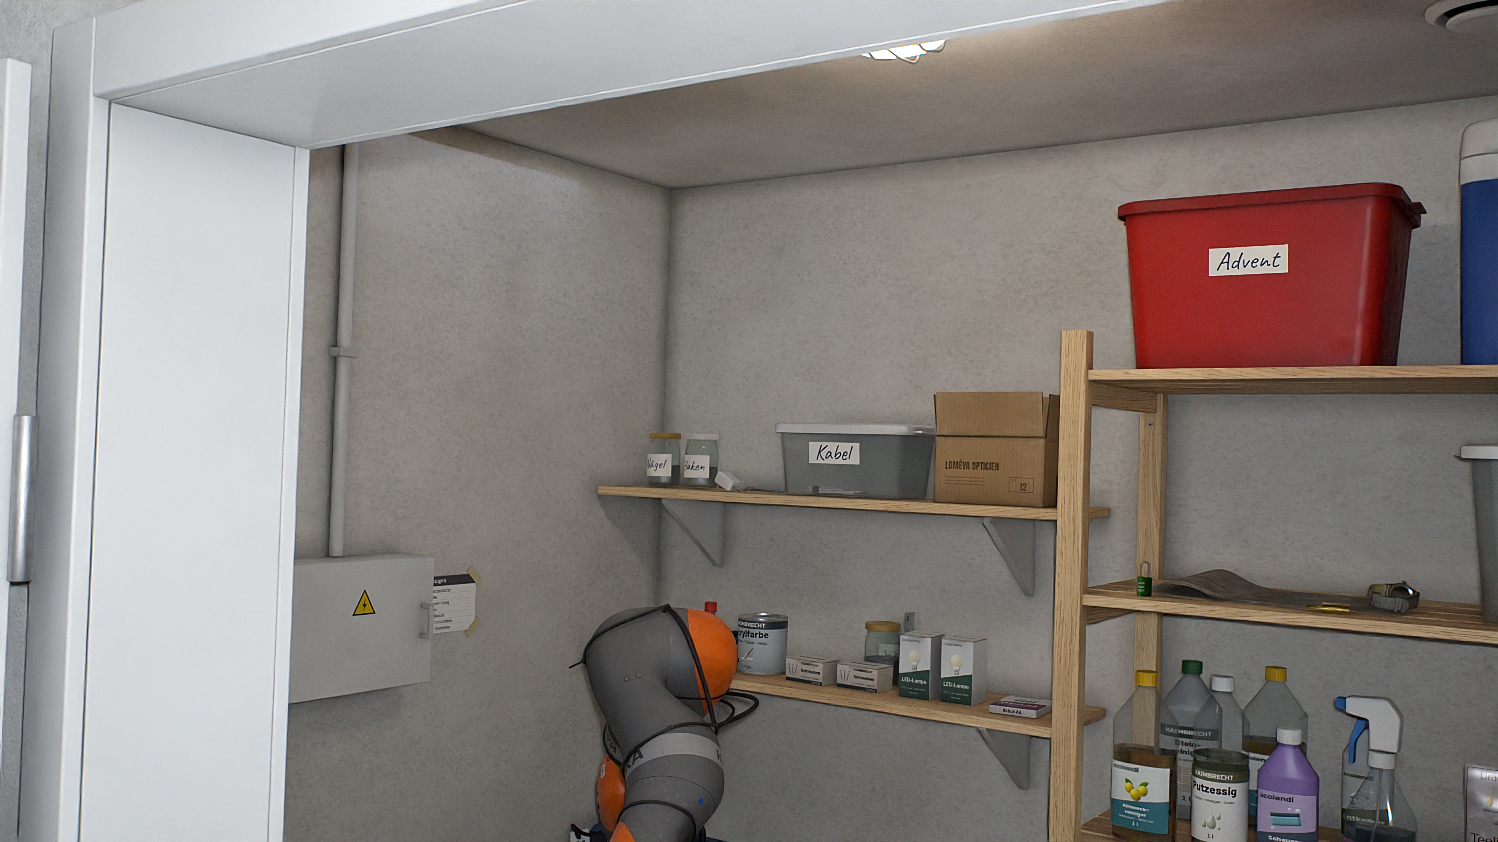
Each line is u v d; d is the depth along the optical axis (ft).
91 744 2.389
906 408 8.538
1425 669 6.753
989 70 6.510
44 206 2.532
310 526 7.172
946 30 1.863
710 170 9.008
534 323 8.575
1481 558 6.626
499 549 8.342
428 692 7.875
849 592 8.733
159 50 2.249
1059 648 6.487
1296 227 6.133
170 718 2.515
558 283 8.756
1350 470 6.992
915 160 8.516
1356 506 6.969
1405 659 6.808
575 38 1.951
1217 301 6.340
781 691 8.077
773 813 9.015
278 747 2.713
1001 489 7.418
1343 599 6.476
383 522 7.582
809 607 8.909
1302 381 6.112
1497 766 6.553
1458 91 6.618
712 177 9.234
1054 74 6.543
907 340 8.552
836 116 7.478
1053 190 8.012
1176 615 7.491
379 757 7.579
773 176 9.139
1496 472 6.602
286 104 2.387
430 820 7.900
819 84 6.847
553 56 2.044
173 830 2.523
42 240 2.532
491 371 8.266
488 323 8.239
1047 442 7.311
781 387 9.106
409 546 7.742
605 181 9.132
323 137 2.637
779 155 8.494
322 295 7.218
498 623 8.343
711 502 9.219
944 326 8.402
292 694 6.739
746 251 9.320
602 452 9.141
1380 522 6.899
